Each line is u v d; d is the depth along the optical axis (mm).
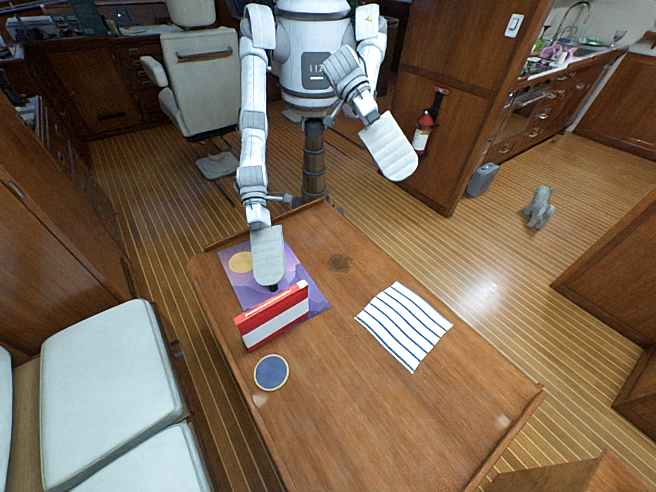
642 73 2868
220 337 779
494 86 1636
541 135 3052
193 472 816
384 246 2070
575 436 1265
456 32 1684
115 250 1557
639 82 2908
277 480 1137
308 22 1028
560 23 2719
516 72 1528
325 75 645
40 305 1065
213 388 1372
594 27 3010
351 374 742
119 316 1132
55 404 910
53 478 793
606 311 1639
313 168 1549
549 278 1894
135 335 1081
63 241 984
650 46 2762
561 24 2719
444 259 1993
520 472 973
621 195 2592
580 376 1449
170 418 934
